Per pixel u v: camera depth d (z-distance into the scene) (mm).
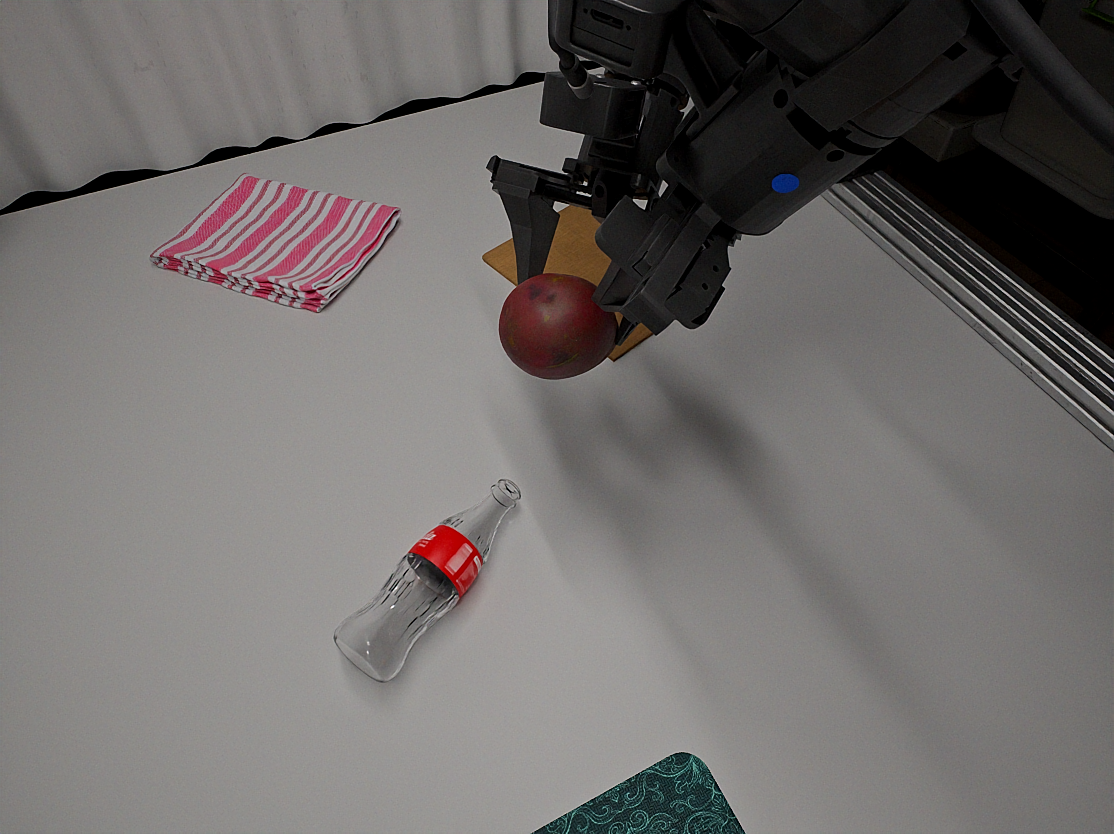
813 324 699
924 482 584
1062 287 1771
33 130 819
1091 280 1559
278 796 456
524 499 586
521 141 918
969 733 466
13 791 462
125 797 458
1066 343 635
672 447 614
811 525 563
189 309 741
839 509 571
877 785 449
